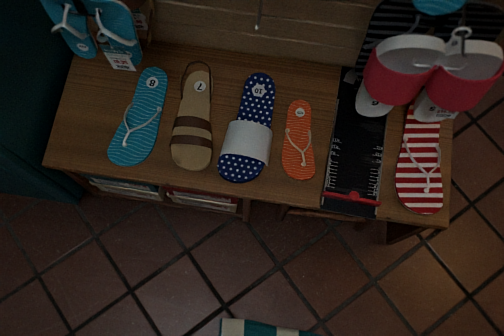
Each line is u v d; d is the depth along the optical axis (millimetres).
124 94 1127
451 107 814
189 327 1386
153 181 1068
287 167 1060
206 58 1155
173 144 1076
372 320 1393
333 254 1446
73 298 1407
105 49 834
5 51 907
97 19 774
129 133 1087
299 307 1402
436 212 1026
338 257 1443
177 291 1414
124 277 1427
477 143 1547
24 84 994
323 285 1420
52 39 1084
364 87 871
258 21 682
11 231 1464
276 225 1470
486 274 1430
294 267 1435
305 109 1104
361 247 1452
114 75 1141
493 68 772
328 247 1452
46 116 1112
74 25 833
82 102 1121
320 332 1383
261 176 1072
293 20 975
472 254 1447
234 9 969
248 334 1370
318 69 1147
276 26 1003
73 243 1453
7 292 1412
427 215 1048
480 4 736
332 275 1428
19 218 1474
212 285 1421
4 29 893
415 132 1087
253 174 1042
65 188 1289
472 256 1445
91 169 1075
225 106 1119
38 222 1471
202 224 1470
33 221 1472
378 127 1097
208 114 1094
